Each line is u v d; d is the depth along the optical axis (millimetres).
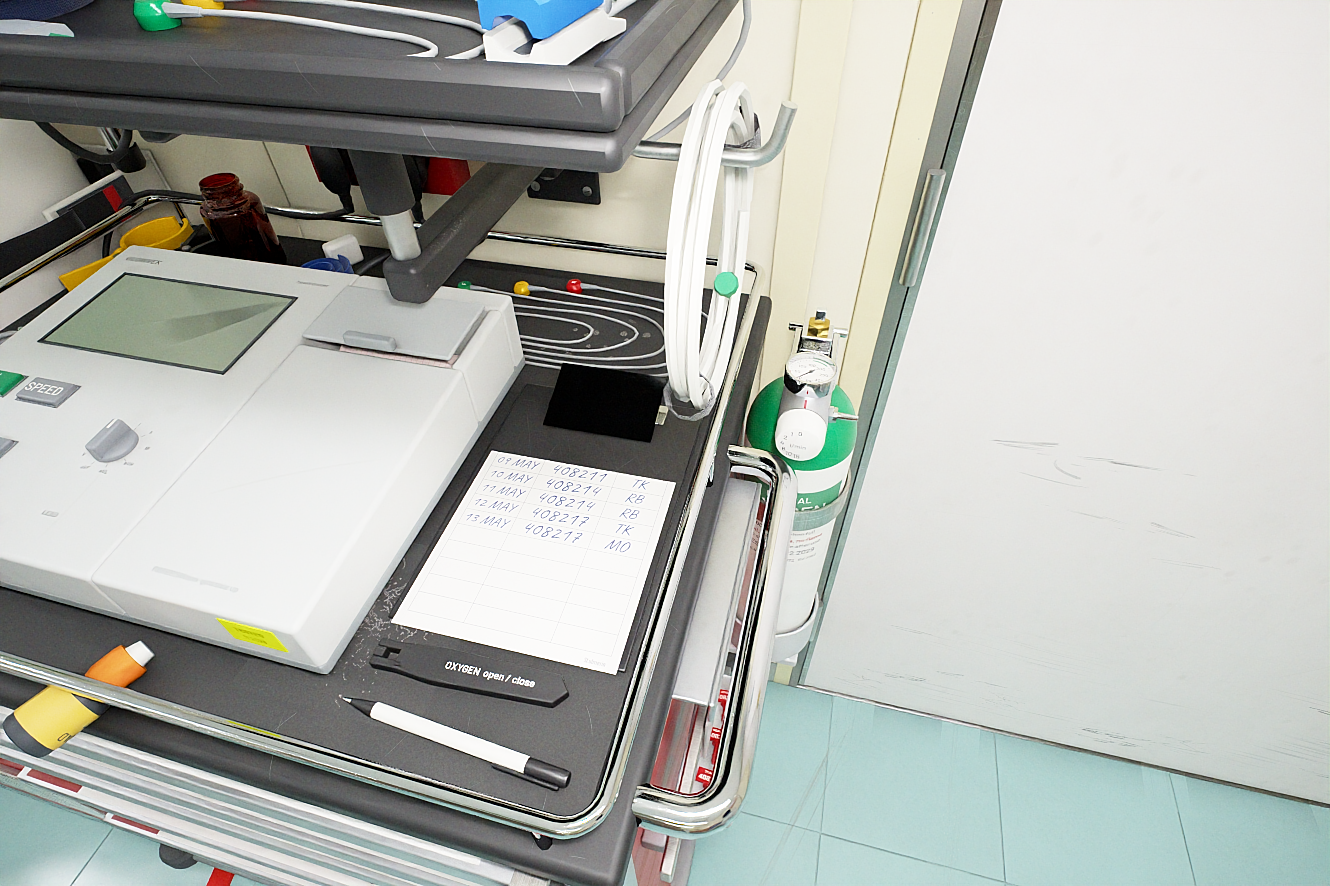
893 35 530
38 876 1110
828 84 561
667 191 670
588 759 369
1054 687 1104
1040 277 638
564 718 385
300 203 796
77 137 811
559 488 502
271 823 466
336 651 397
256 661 413
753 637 420
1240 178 540
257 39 272
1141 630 952
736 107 290
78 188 751
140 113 229
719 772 367
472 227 504
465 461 527
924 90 549
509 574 450
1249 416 682
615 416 545
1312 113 498
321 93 207
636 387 554
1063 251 616
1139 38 494
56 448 452
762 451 532
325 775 368
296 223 819
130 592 382
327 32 277
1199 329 633
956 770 1204
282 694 398
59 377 499
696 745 573
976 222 617
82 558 394
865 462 860
